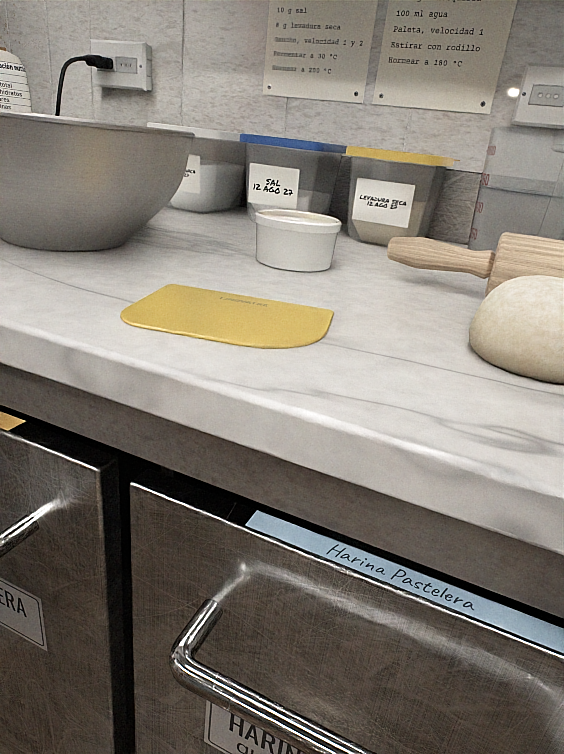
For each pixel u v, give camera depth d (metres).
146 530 0.314
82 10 0.904
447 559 0.241
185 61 0.860
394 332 0.349
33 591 0.395
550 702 0.238
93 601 0.366
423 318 0.387
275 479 0.267
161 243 0.533
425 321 0.380
